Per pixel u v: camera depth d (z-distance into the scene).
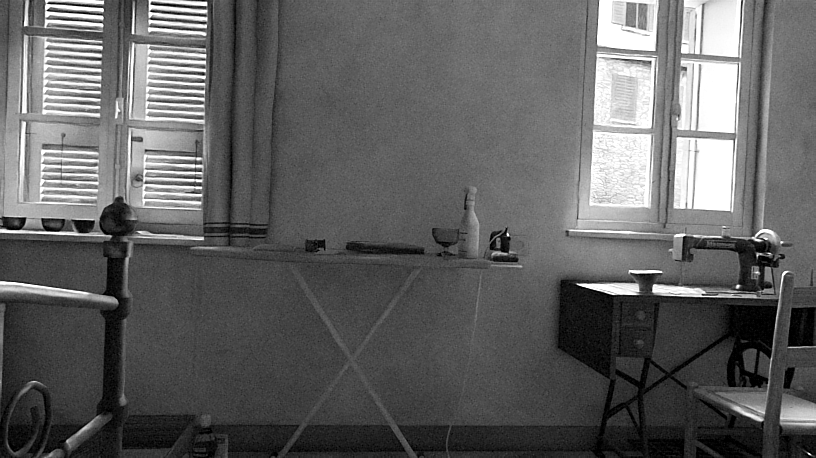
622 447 2.333
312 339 2.196
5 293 0.510
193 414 2.152
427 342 2.245
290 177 2.174
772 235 2.070
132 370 2.126
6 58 2.308
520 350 2.286
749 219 2.446
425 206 2.233
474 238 1.857
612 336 1.833
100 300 0.705
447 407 2.259
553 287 2.296
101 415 0.742
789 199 2.399
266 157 2.024
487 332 2.270
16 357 2.082
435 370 2.250
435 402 2.253
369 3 2.193
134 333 2.124
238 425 2.168
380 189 2.212
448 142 2.237
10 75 2.311
